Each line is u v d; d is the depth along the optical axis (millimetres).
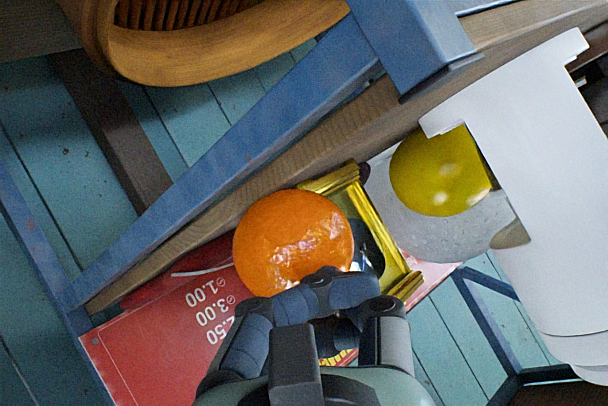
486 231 647
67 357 808
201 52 849
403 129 438
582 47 363
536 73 348
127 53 714
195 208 356
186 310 731
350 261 337
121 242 458
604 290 353
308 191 340
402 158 515
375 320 235
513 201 368
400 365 206
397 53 206
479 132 367
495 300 1417
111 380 650
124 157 919
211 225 395
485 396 1277
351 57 225
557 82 348
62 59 918
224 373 198
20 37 698
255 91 1194
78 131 936
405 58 205
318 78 241
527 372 1061
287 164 313
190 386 700
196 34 855
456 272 1084
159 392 676
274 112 269
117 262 480
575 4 289
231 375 197
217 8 845
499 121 357
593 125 349
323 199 336
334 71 234
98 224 901
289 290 251
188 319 729
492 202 635
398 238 690
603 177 346
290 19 908
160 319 707
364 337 229
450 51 198
